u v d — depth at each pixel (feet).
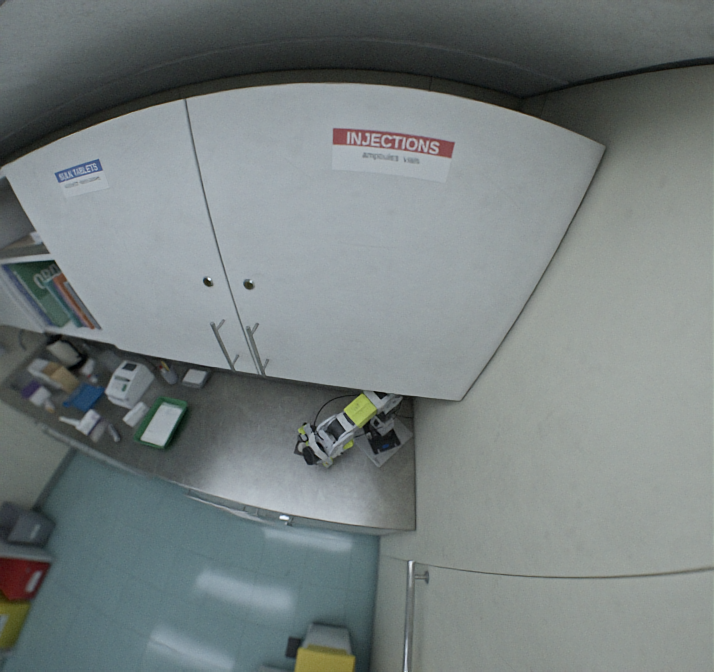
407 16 0.531
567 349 0.889
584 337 0.797
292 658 2.631
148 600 3.079
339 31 0.681
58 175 0.839
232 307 1.498
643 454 0.485
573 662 0.416
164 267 1.305
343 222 1.042
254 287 1.361
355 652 2.994
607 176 0.638
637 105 0.439
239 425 3.240
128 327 1.797
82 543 3.431
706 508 0.279
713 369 0.328
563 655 0.461
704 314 0.355
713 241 0.317
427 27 0.585
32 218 1.024
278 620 3.295
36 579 2.479
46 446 4.002
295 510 2.532
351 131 0.763
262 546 4.249
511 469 1.142
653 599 0.309
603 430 0.650
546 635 0.565
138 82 0.926
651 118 0.408
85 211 1.018
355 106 0.696
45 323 2.161
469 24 0.509
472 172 0.809
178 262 1.272
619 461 0.561
